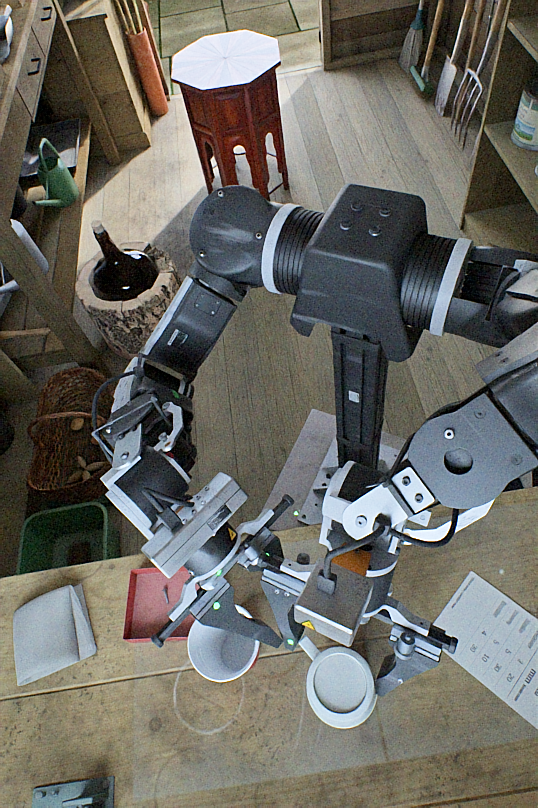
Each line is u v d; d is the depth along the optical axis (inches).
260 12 140.80
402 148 102.04
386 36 118.19
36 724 26.06
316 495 46.30
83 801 22.52
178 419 19.62
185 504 16.74
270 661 26.33
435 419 13.74
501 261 19.53
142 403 21.17
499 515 28.85
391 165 99.67
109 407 75.58
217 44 85.51
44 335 73.35
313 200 96.88
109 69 99.73
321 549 29.00
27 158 96.34
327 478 46.76
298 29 133.20
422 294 20.74
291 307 83.55
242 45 84.32
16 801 24.45
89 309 73.78
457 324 20.79
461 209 90.96
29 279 60.18
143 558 29.92
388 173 98.51
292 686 25.62
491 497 13.37
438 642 16.95
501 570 27.31
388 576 16.38
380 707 24.73
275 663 26.25
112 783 24.28
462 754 23.42
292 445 70.41
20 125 64.70
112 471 18.14
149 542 16.66
